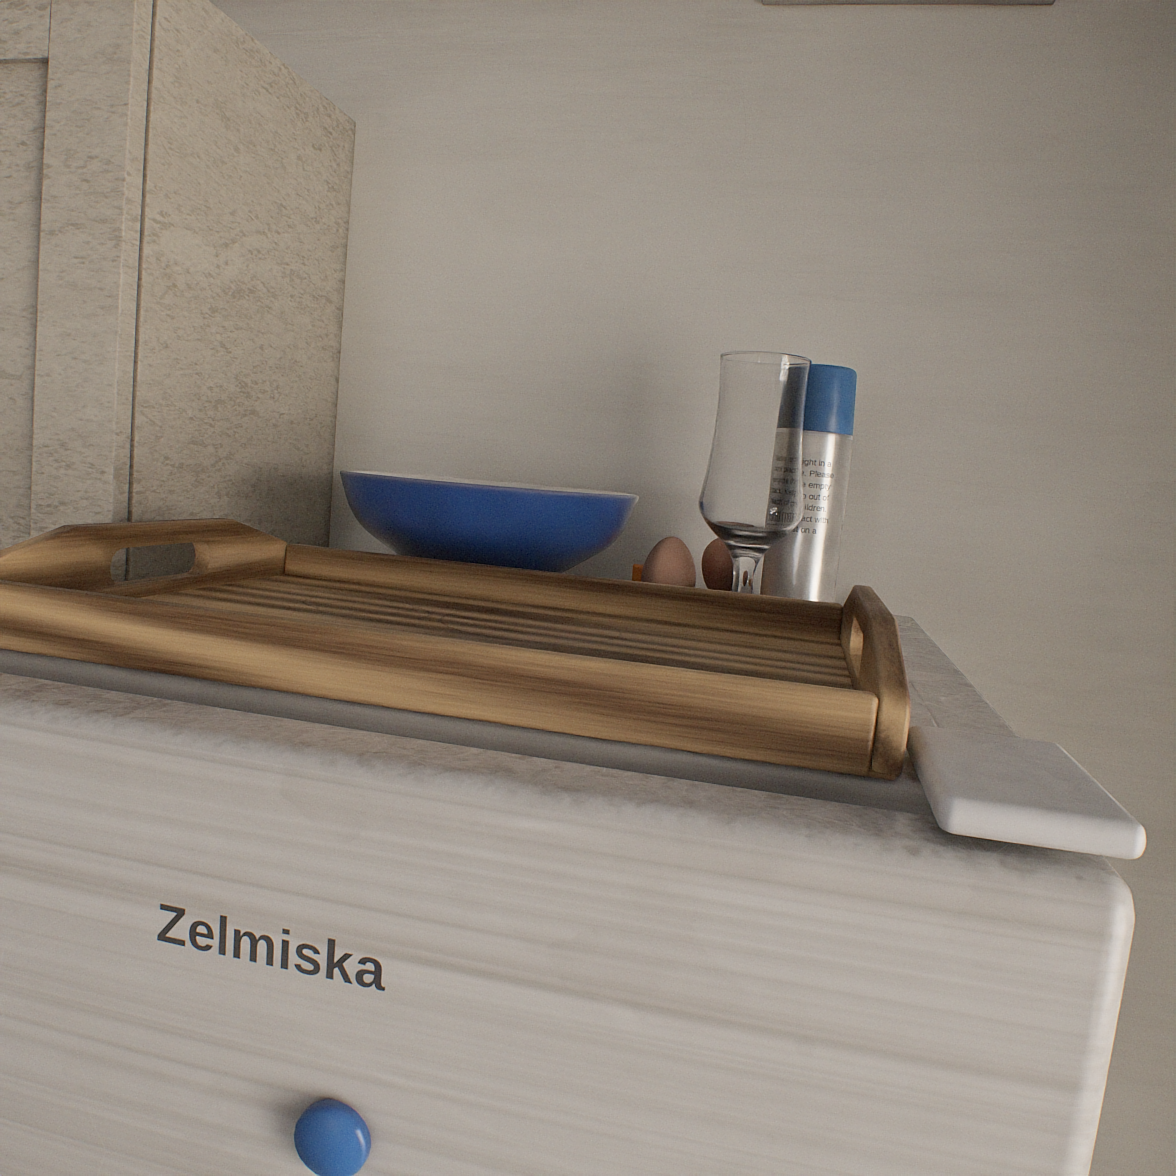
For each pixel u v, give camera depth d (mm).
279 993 336
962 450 858
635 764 366
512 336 940
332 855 327
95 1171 362
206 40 714
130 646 407
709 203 887
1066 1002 278
